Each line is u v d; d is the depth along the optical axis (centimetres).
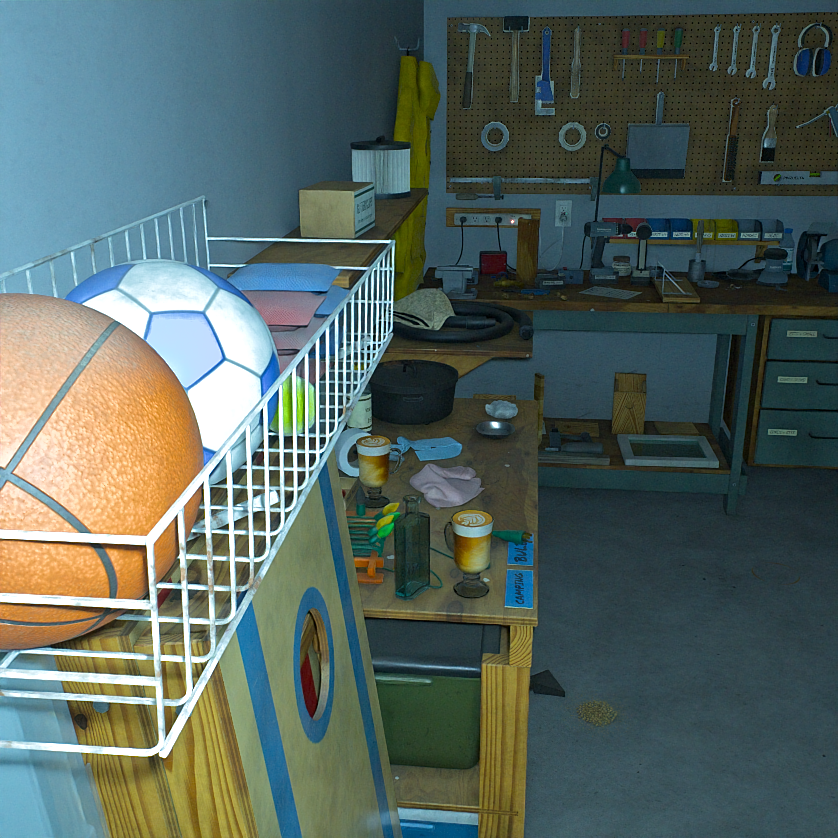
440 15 416.5
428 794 192.9
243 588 76.7
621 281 421.5
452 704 191.9
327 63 229.9
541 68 416.7
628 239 423.8
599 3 408.4
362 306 289.3
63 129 102.9
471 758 197.5
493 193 436.1
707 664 310.6
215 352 83.0
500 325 296.3
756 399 394.7
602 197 434.1
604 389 463.3
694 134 418.8
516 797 187.8
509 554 195.4
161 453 62.9
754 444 401.1
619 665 310.0
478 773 198.5
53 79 100.5
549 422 461.1
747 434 406.4
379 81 306.2
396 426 265.1
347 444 228.7
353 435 228.9
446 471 227.4
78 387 59.7
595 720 283.5
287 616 126.2
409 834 203.3
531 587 183.1
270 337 90.8
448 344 290.2
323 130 227.9
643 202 432.9
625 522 406.3
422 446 250.2
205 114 146.5
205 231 147.0
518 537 198.1
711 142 419.2
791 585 357.5
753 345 387.6
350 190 188.1
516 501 219.4
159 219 129.8
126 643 102.3
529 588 182.7
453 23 414.6
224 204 156.8
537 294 397.0
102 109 111.9
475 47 416.8
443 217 444.6
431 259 451.6
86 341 62.2
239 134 163.5
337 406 107.2
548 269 440.5
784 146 416.6
